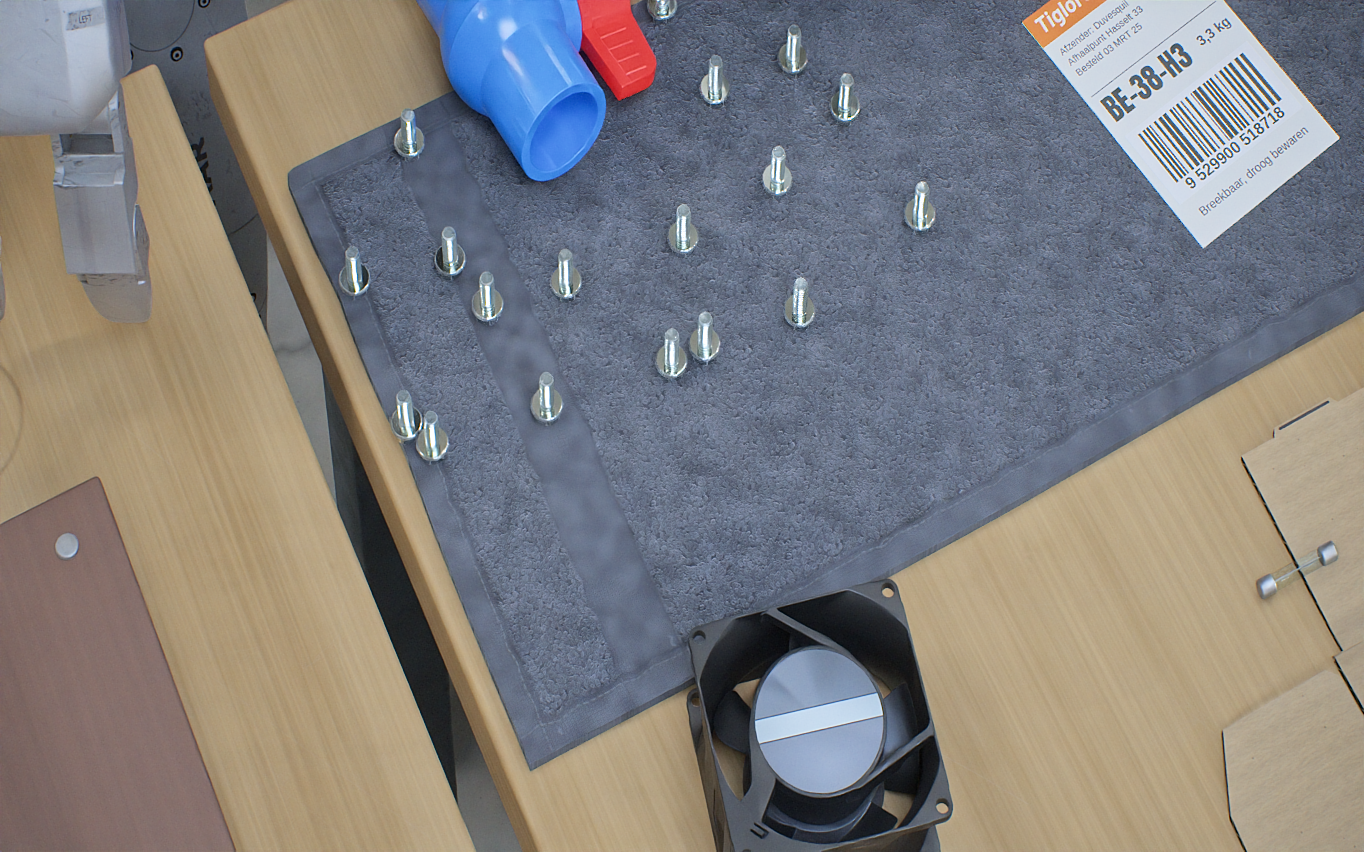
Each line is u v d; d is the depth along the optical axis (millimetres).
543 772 1093
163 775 1076
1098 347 1176
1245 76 1236
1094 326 1180
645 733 1100
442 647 1138
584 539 1133
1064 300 1186
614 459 1149
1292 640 1122
